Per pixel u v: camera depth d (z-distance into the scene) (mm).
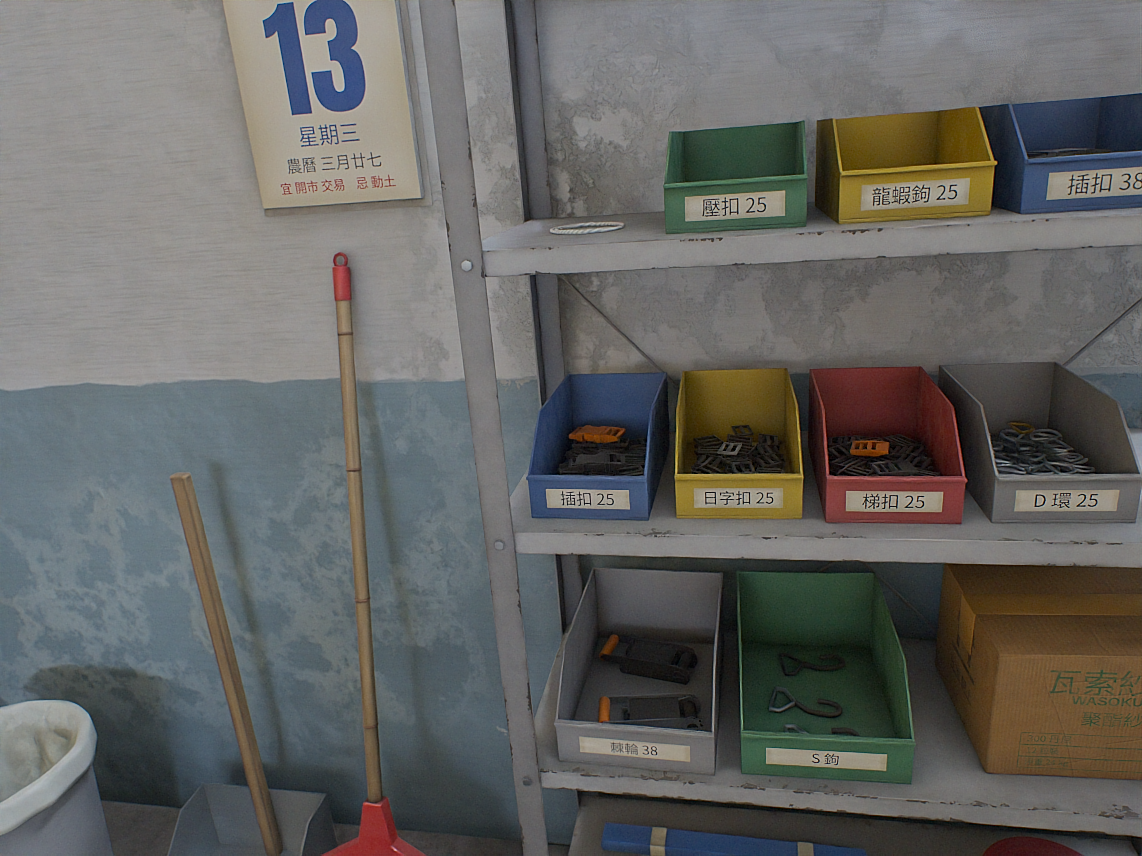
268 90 1162
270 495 1419
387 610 1454
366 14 1101
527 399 1268
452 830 1604
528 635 1415
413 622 1452
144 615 1567
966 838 1333
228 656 1427
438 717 1515
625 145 1115
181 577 1518
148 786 1727
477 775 1544
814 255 776
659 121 1097
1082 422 958
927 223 762
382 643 1481
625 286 1180
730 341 1178
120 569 1540
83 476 1482
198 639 1562
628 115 1102
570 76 1099
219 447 1406
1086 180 753
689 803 1472
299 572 1463
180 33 1179
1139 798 935
